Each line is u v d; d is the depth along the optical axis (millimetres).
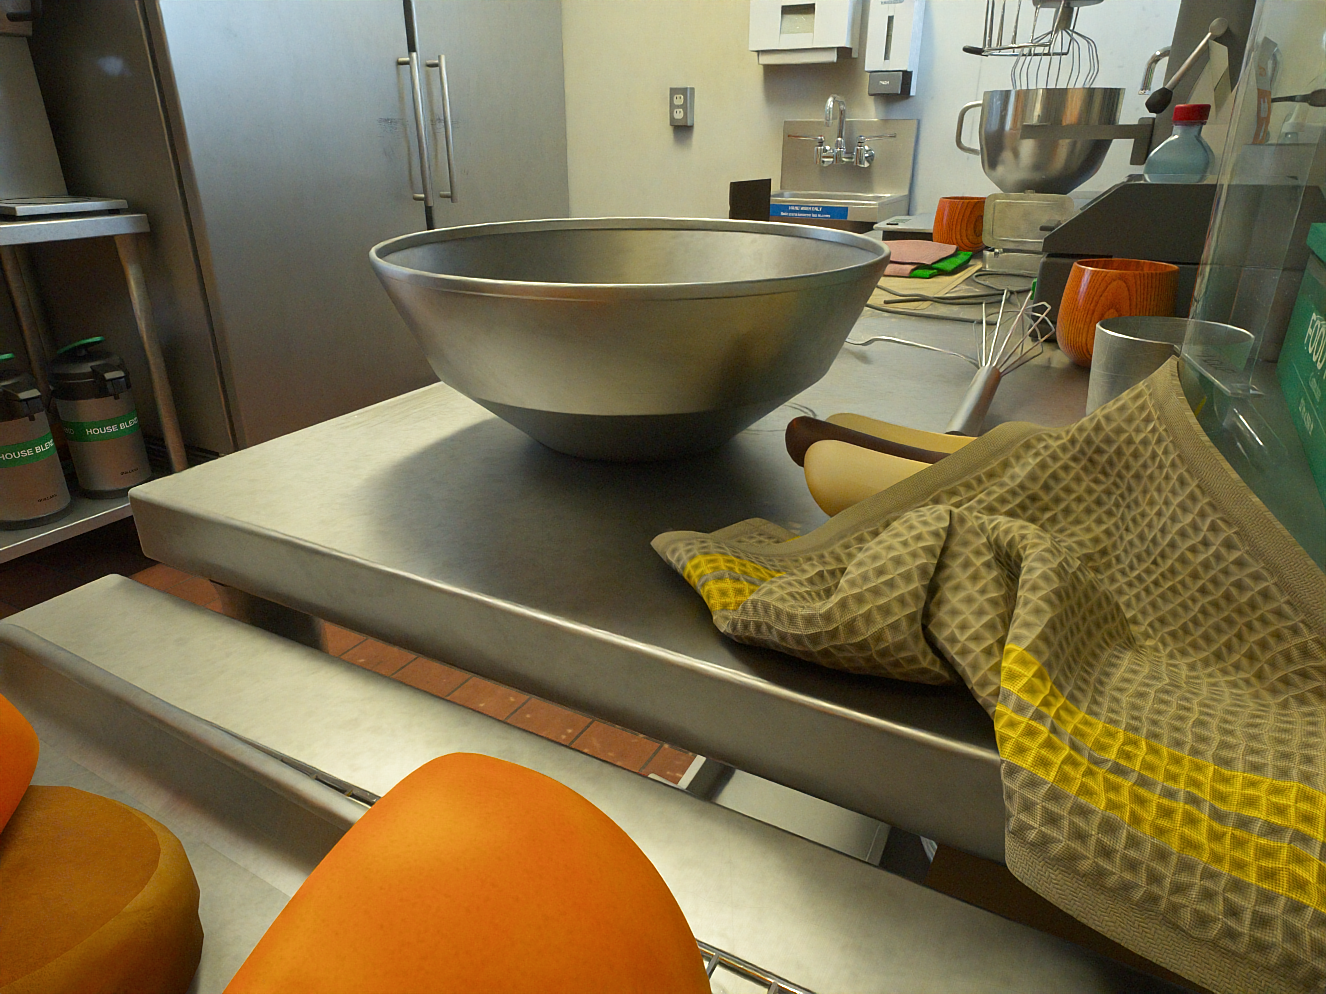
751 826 284
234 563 419
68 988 177
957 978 234
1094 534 324
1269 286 649
